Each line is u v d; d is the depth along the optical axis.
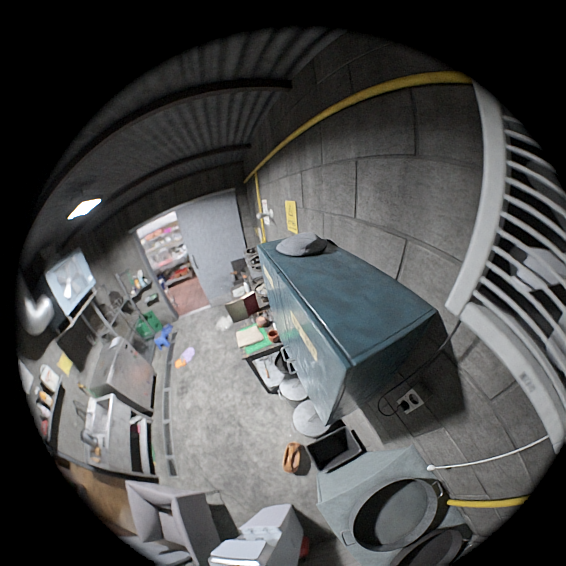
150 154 0.454
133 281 1.910
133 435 0.917
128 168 0.408
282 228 1.124
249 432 1.427
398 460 0.405
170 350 2.339
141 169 0.580
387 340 0.250
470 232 0.165
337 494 0.367
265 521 0.475
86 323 0.862
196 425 1.414
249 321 1.510
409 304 0.314
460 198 0.150
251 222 2.494
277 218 1.151
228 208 2.127
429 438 0.355
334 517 0.265
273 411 1.622
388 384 0.551
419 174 0.197
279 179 0.844
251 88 0.202
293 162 0.601
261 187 1.273
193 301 3.371
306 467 1.142
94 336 1.001
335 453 1.228
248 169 1.552
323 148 0.389
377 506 0.269
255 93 0.276
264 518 0.527
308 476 1.067
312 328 0.303
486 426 0.159
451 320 0.265
